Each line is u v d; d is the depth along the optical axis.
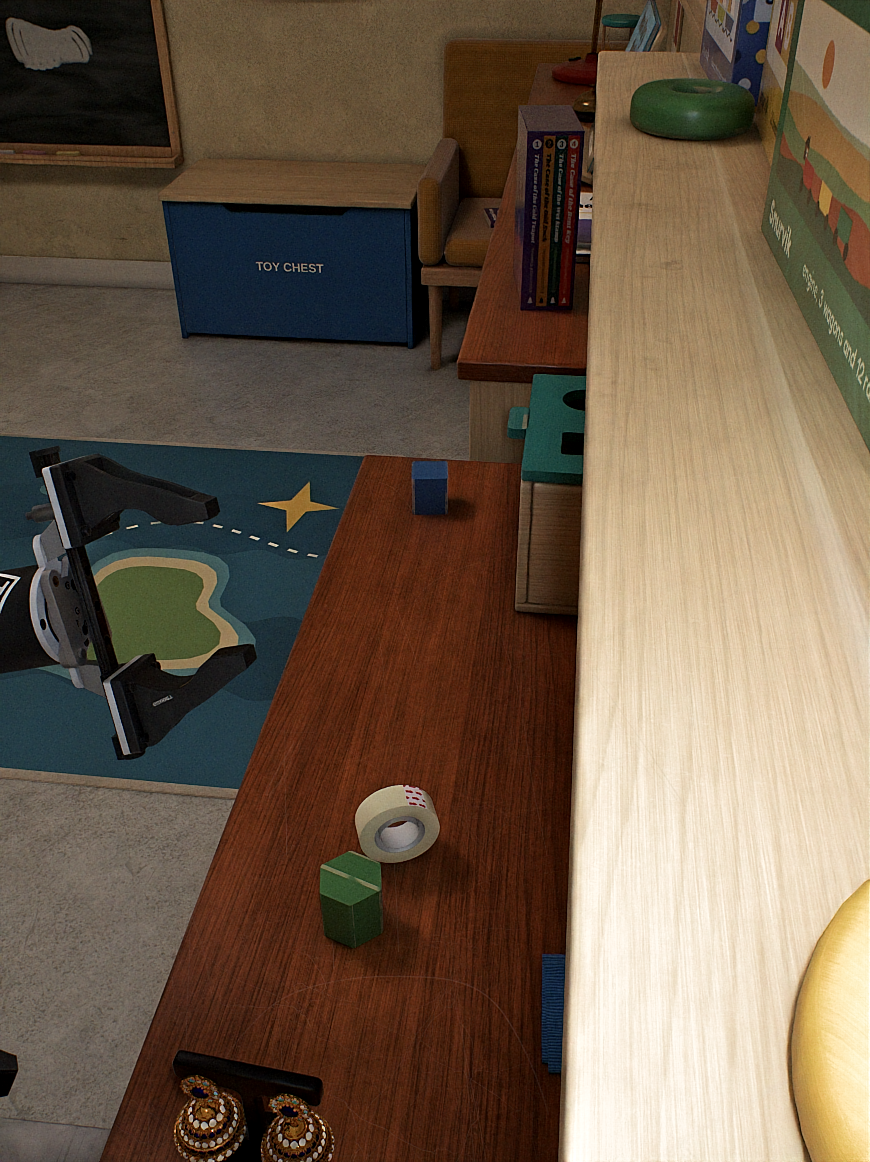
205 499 0.561
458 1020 0.644
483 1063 0.621
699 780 0.226
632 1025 0.181
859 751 0.233
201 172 3.427
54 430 2.991
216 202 3.226
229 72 3.433
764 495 0.321
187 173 3.418
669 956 0.191
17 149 3.636
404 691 0.885
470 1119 0.595
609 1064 0.175
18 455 2.865
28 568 0.582
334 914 0.673
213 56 3.411
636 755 0.232
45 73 3.492
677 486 0.325
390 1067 0.619
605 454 0.342
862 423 0.349
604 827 0.216
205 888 0.724
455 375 3.277
